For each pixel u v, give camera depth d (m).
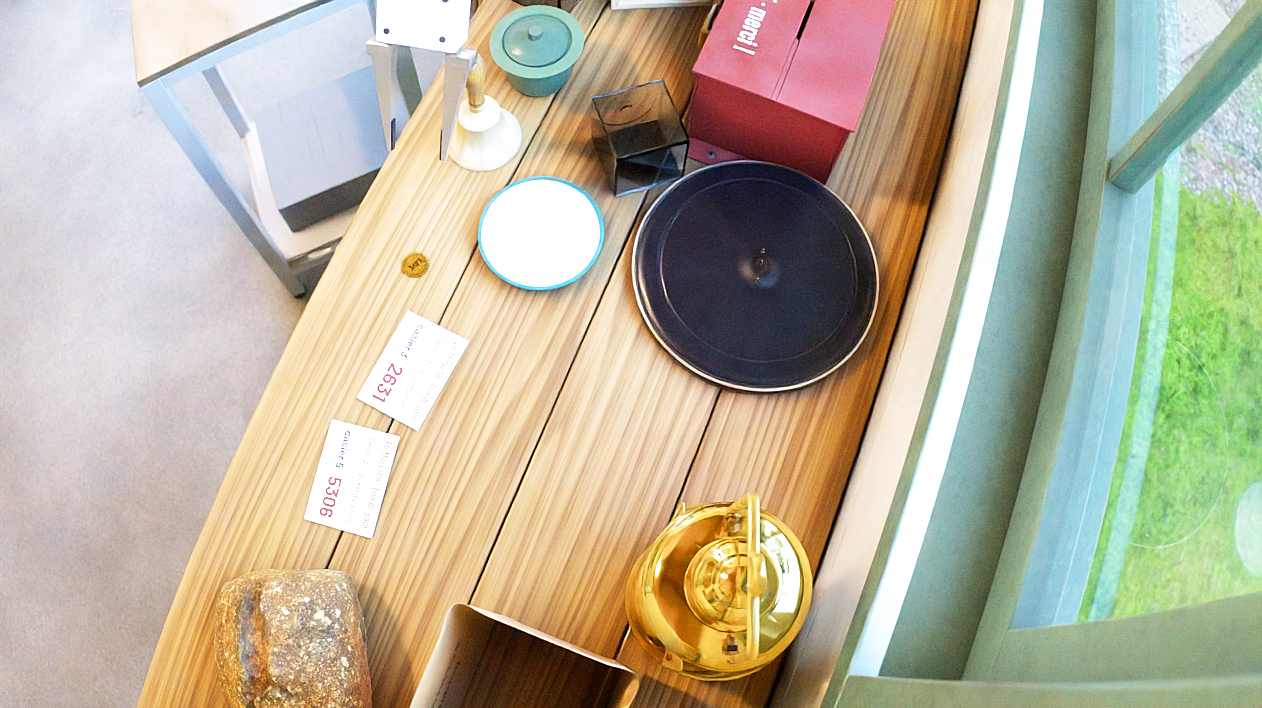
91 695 1.536
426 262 0.907
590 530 0.838
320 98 1.698
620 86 0.986
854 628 0.590
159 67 1.049
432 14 0.707
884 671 0.561
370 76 1.718
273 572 0.760
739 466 0.864
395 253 0.911
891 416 0.799
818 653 0.708
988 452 0.610
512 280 0.893
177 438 1.724
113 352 1.770
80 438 1.706
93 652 1.567
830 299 0.899
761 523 0.645
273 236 1.711
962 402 0.620
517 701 0.786
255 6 1.083
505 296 0.903
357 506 0.829
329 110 1.690
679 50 1.006
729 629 0.615
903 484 0.620
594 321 0.900
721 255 0.907
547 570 0.824
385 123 0.798
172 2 1.085
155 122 1.949
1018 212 0.670
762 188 0.933
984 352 0.632
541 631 0.807
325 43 2.032
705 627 0.617
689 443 0.868
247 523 0.819
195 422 1.737
